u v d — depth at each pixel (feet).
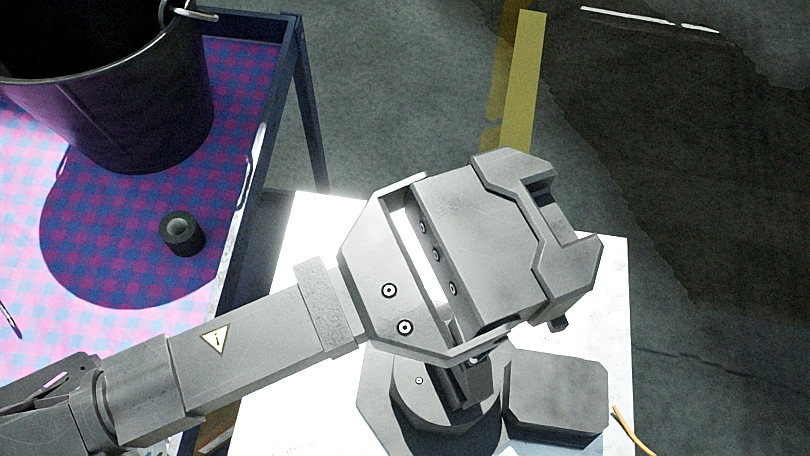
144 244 2.648
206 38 3.223
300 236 2.586
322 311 0.960
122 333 2.459
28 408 0.998
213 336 0.963
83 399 0.893
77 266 2.588
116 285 2.554
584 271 0.964
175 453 2.094
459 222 0.998
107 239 2.652
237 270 2.567
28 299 2.511
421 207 1.010
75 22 2.738
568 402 2.127
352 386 2.297
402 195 1.073
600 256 0.989
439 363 0.961
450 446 2.181
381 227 1.007
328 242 2.578
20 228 2.661
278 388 2.283
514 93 6.324
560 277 0.953
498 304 0.932
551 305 0.945
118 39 2.909
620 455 2.217
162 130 2.538
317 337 0.952
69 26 2.729
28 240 2.636
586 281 0.955
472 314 0.935
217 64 3.142
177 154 2.771
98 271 2.581
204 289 2.560
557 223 1.077
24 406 0.970
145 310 2.508
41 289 2.533
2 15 2.441
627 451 2.224
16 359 2.394
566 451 2.216
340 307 0.961
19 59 2.534
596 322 2.454
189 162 2.854
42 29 2.631
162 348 0.951
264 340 0.955
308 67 3.435
